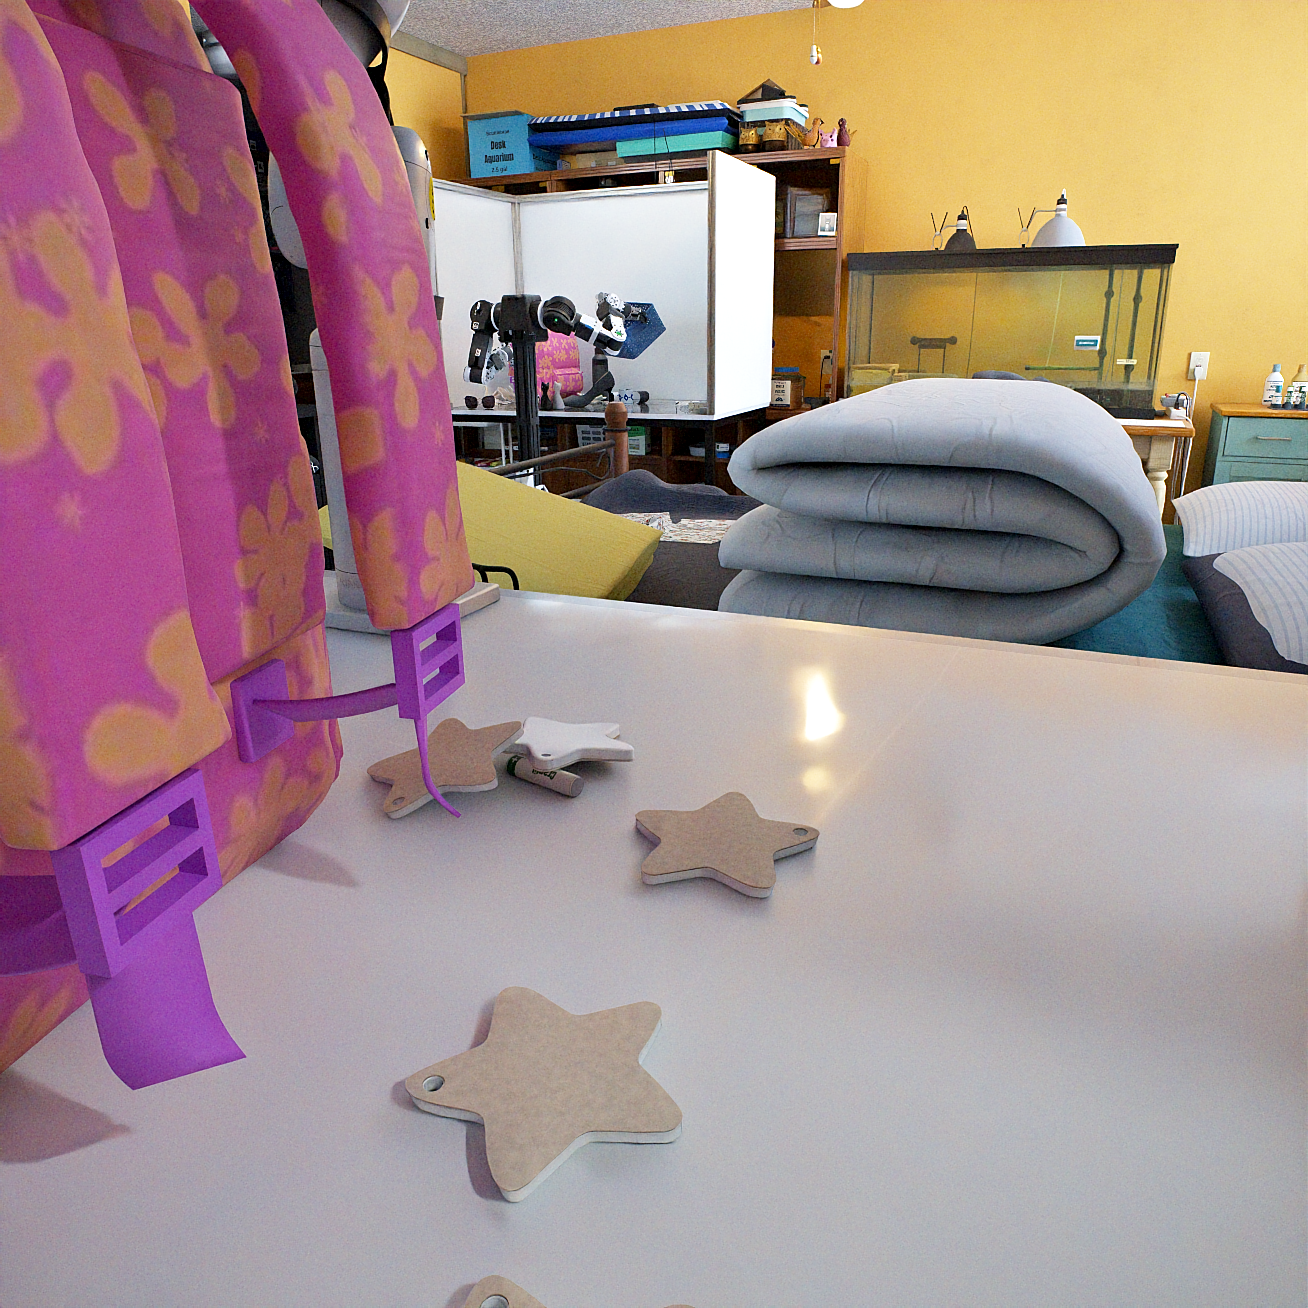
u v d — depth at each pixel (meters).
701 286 4.231
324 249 0.271
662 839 0.402
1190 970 0.323
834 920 0.356
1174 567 1.844
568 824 0.428
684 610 0.758
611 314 3.475
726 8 4.245
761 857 0.388
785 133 4.023
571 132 4.346
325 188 0.266
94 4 0.286
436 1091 0.270
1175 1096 0.270
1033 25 3.924
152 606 0.194
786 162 4.041
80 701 0.176
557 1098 0.267
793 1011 0.309
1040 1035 0.296
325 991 0.321
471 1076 0.275
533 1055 0.283
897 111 4.227
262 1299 0.216
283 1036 0.300
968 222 4.248
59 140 0.173
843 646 0.659
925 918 0.356
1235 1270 0.218
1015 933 0.346
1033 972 0.325
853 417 1.349
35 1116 0.268
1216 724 0.522
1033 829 0.417
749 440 1.387
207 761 0.334
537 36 4.618
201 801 0.217
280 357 0.340
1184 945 0.337
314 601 0.369
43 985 0.276
